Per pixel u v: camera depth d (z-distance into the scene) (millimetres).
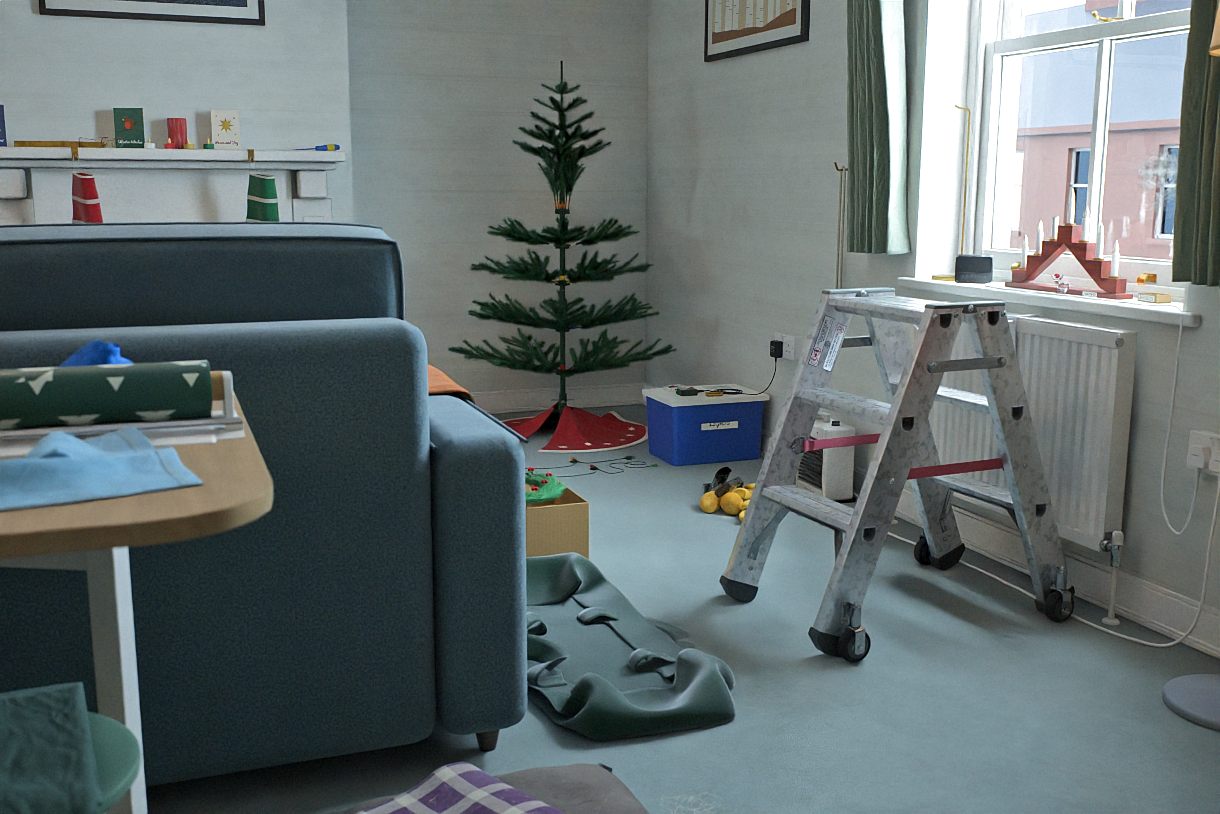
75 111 4414
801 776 2124
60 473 1140
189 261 1992
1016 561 3284
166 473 1197
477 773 1934
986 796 2057
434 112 5177
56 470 1140
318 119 4724
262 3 4557
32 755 1205
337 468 1968
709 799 2044
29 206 4373
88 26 4382
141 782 1509
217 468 1233
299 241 2057
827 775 2128
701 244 5070
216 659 1950
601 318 4913
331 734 2042
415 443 2012
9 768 1179
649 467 4445
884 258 3817
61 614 1853
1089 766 2165
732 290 4827
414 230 5232
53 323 1944
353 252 2090
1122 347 2809
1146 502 2861
